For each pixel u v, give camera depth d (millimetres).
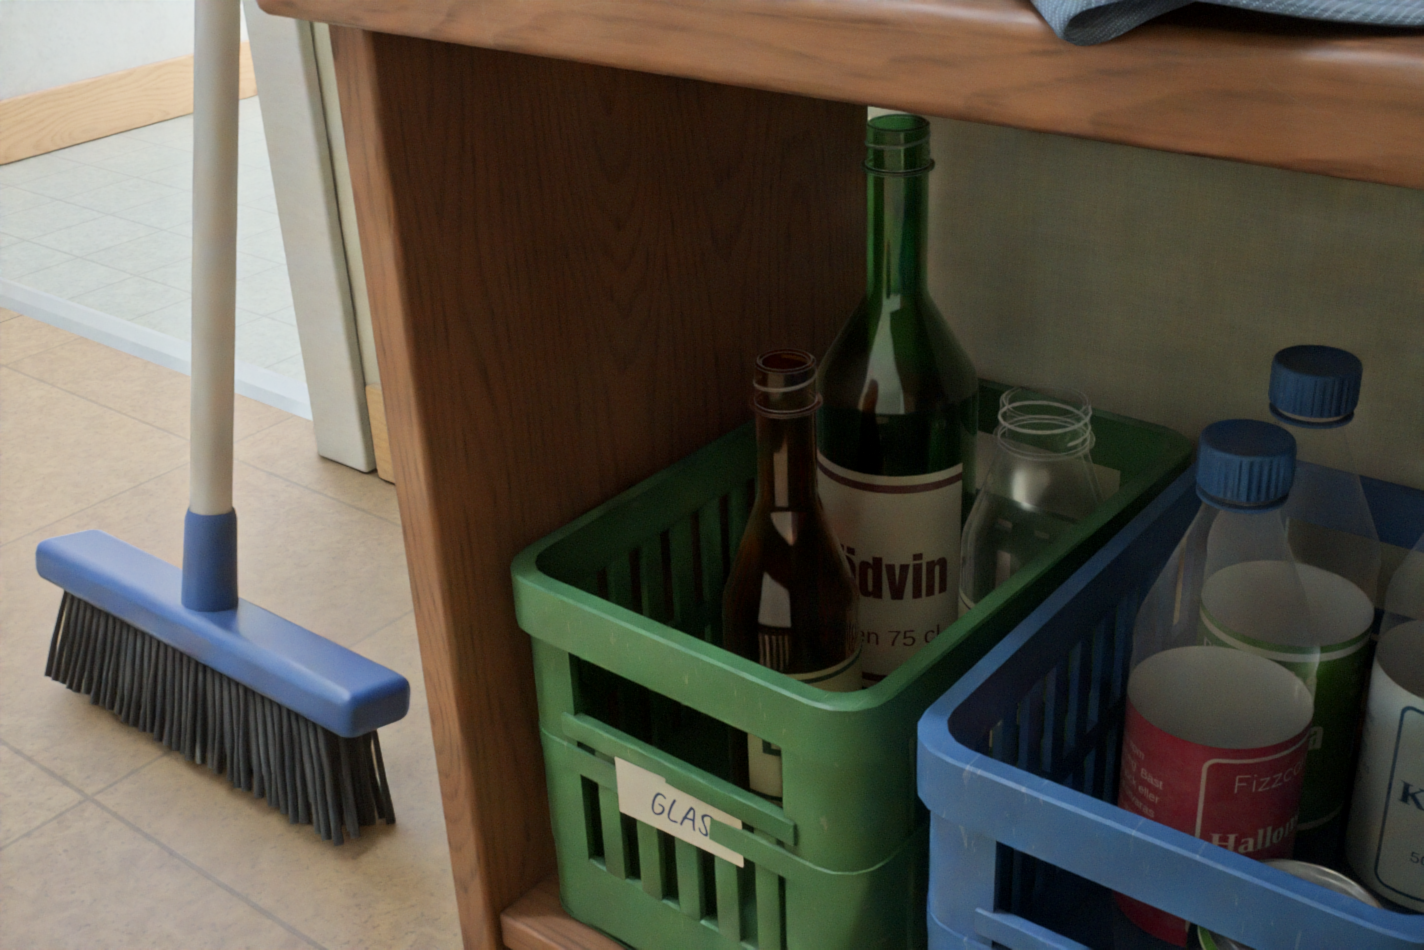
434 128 578
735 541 759
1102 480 823
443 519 631
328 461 1235
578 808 677
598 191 653
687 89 680
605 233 663
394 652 997
